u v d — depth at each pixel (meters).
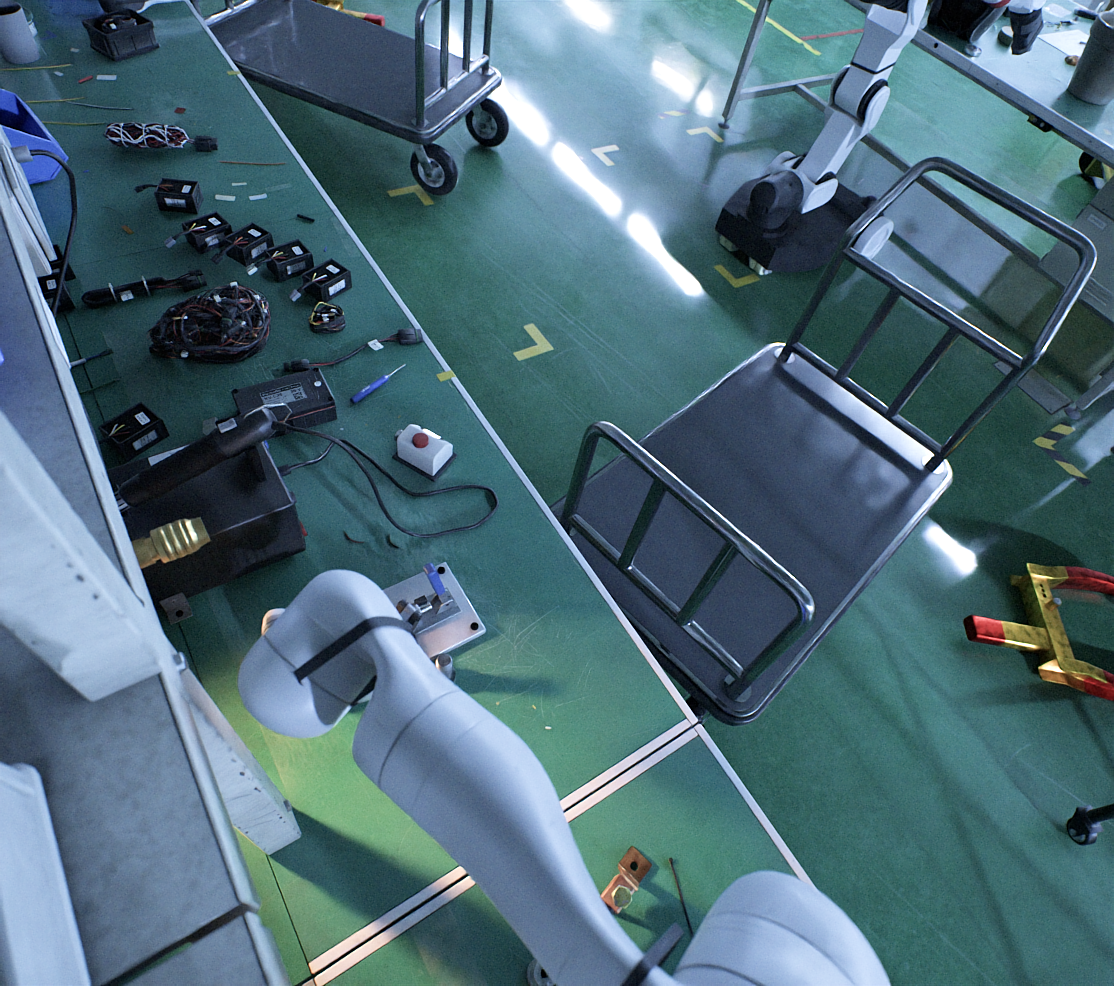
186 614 0.920
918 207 3.408
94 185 1.386
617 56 3.870
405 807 0.382
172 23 1.794
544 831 0.350
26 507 0.254
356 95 2.679
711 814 0.873
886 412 1.996
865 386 2.589
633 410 2.347
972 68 2.468
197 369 1.158
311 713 0.419
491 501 1.093
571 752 0.892
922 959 1.529
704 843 0.852
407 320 1.294
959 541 2.229
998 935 1.579
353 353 1.220
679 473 1.838
